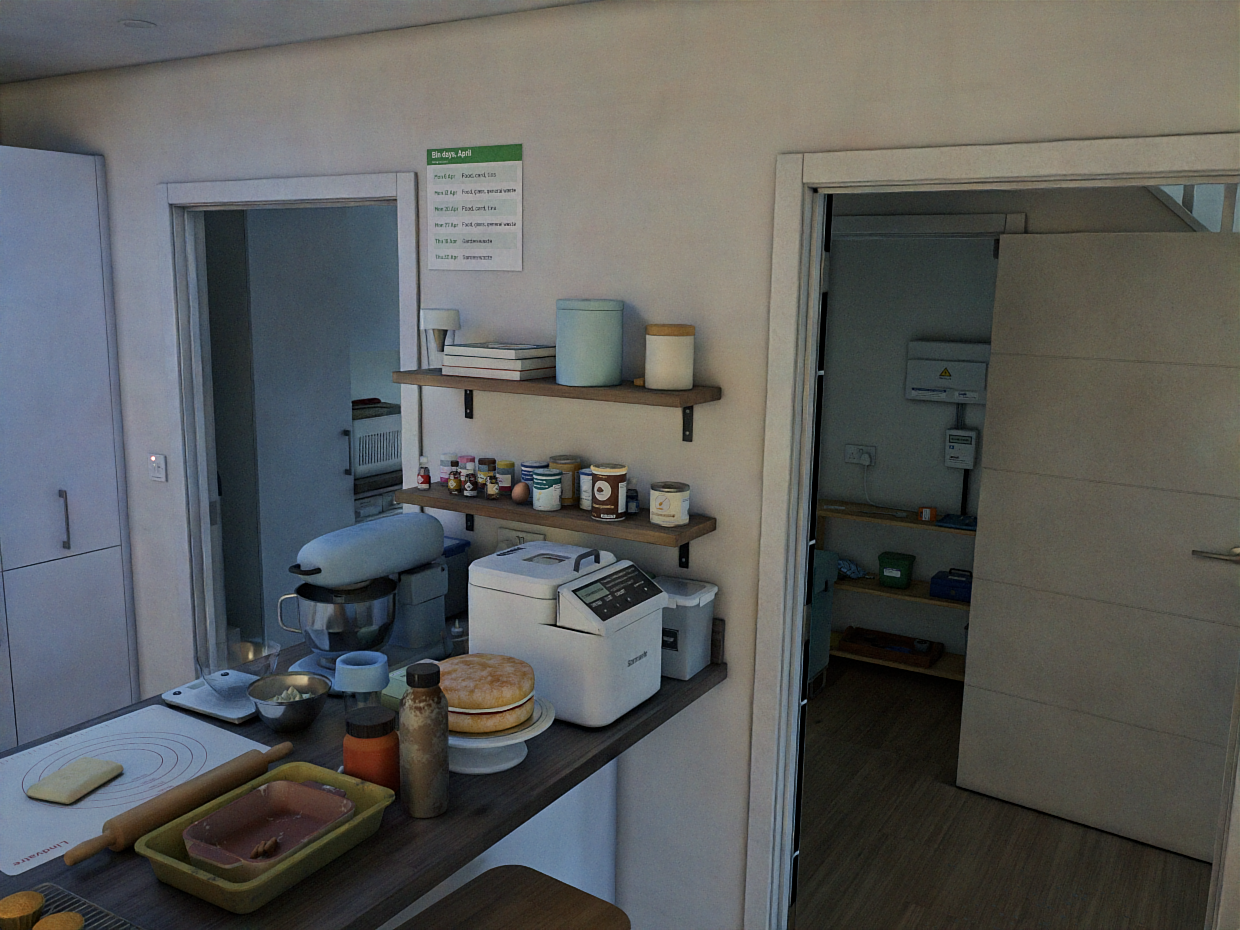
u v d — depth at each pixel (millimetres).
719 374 2371
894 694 4673
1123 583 3382
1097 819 3529
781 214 2226
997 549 3613
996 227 3516
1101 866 3319
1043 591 3539
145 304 3387
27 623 3334
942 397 4695
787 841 2501
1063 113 1935
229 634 4110
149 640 3637
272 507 4127
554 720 2131
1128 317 3272
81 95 3404
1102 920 3037
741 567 2412
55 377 3327
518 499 2520
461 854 1657
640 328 2459
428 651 2408
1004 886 3200
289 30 2737
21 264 3199
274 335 4045
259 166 3031
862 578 4965
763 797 2451
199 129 3139
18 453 3252
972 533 4509
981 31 1987
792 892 2617
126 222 3378
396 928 1871
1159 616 3331
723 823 2535
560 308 2331
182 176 3208
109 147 3368
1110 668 3441
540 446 2657
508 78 2549
